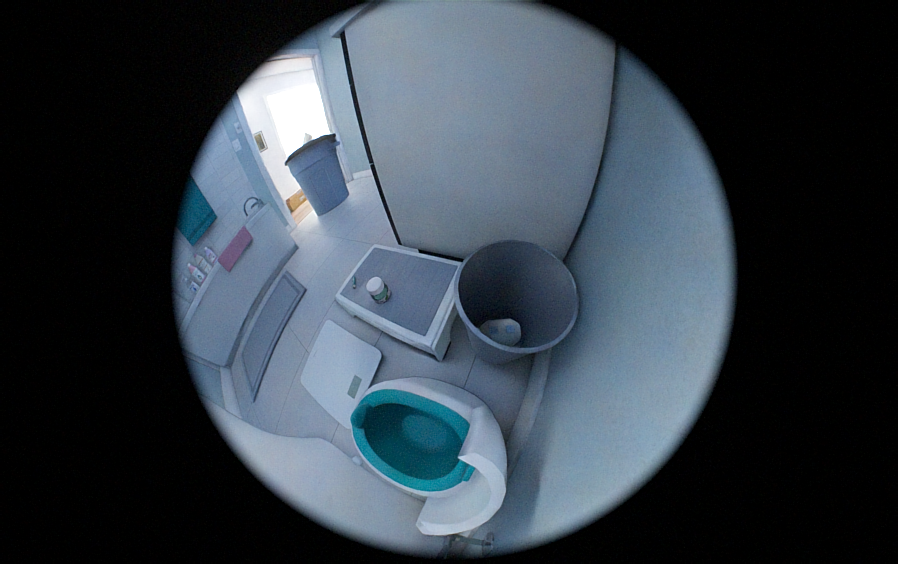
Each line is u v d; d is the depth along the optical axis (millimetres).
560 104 125
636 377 65
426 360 431
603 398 95
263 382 292
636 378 64
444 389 290
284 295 616
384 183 387
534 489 72
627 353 92
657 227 72
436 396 250
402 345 462
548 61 70
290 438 124
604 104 82
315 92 1329
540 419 209
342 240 846
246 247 448
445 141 258
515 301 431
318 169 887
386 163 333
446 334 397
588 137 145
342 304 422
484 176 296
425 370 412
